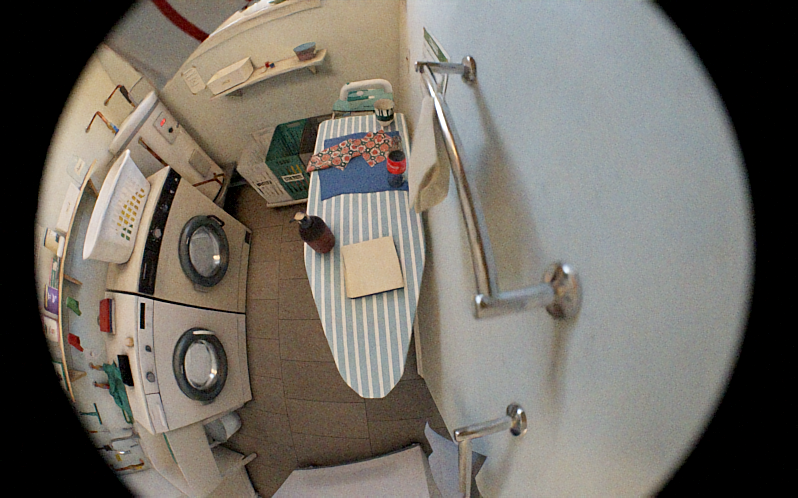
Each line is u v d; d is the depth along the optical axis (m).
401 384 1.287
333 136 0.808
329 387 1.276
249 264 1.551
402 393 1.266
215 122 1.074
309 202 0.710
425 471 0.754
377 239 0.643
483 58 0.186
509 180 0.205
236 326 1.268
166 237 0.729
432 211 0.639
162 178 0.672
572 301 0.118
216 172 1.309
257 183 1.312
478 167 0.279
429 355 0.909
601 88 0.064
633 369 0.059
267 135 1.313
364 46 0.851
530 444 0.140
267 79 0.918
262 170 1.204
